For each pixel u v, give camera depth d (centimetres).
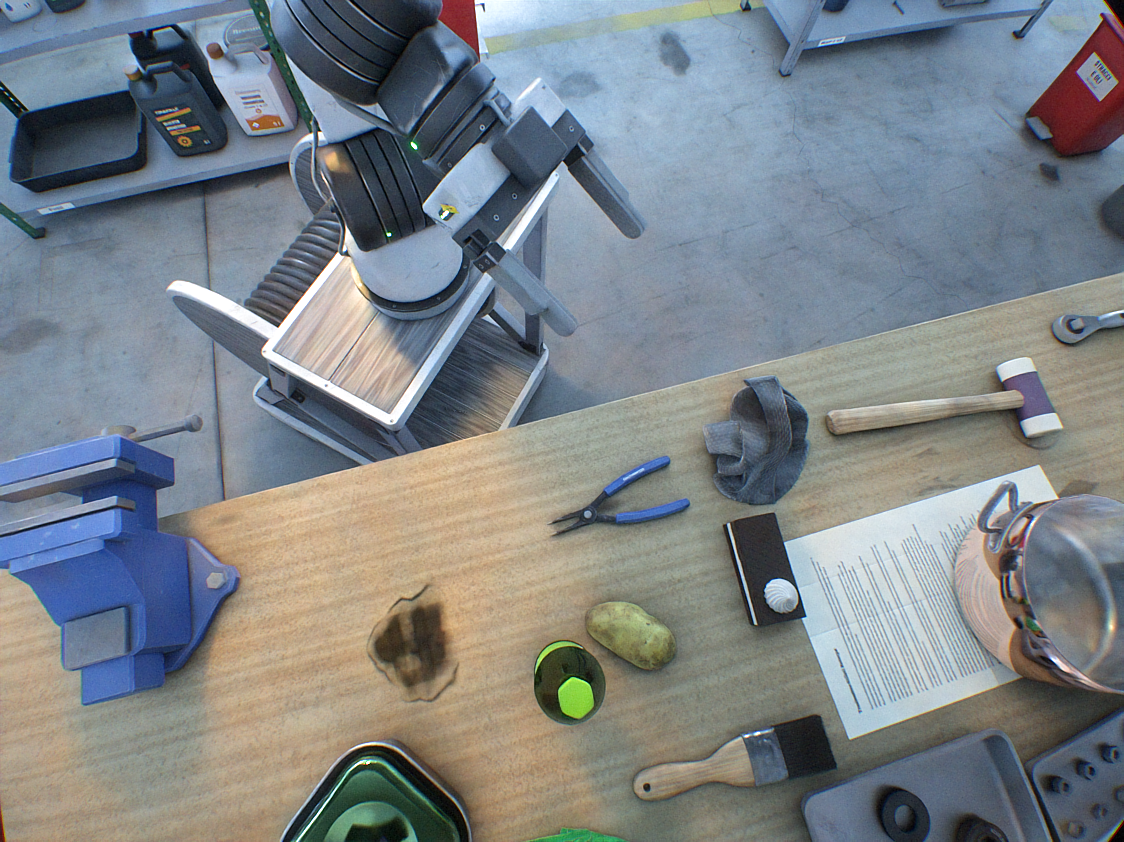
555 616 63.1
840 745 58.9
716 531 66.6
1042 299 78.7
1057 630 62.7
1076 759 58.4
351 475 68.3
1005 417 72.2
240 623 62.3
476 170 32.9
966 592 61.7
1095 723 59.7
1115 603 62.7
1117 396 73.6
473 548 65.5
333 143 60.9
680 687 60.7
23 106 187.5
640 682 60.8
